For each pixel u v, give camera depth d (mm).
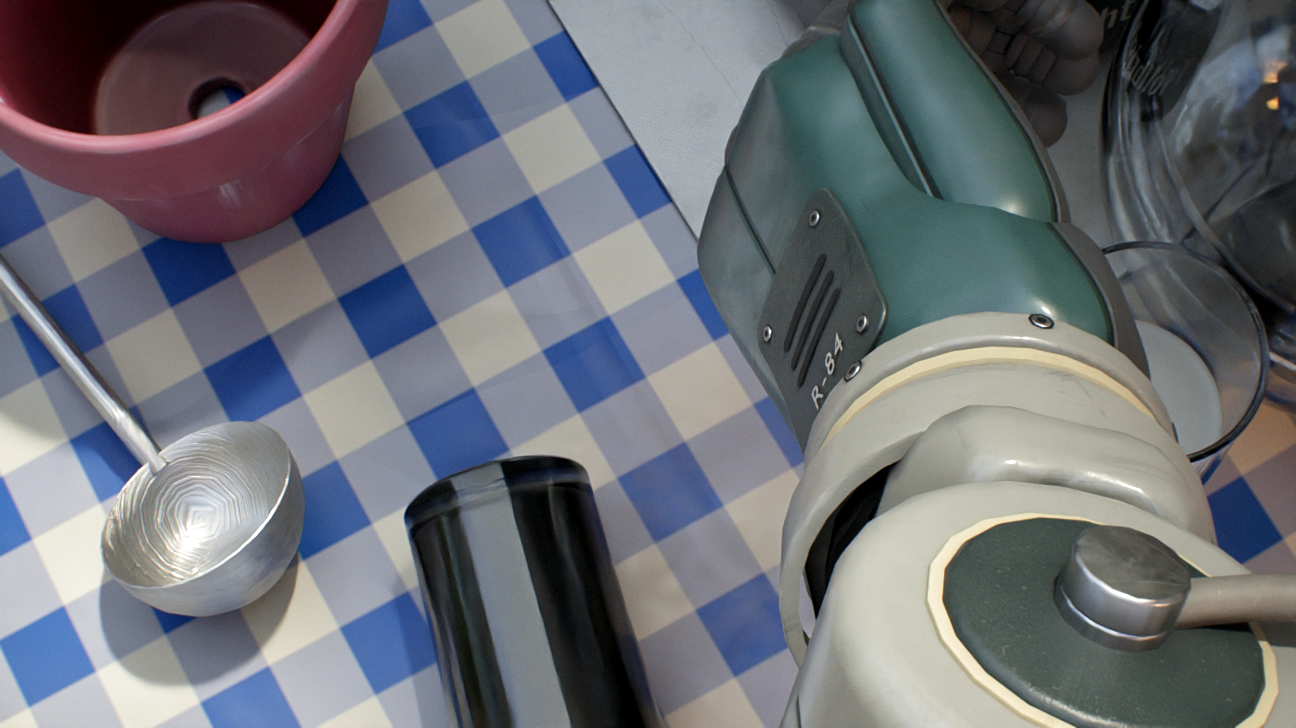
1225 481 777
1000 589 296
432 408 789
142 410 790
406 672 758
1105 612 288
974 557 301
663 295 803
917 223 397
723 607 764
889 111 414
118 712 753
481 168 820
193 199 747
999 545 304
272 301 803
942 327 370
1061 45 478
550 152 822
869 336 390
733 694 754
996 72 502
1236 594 298
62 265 809
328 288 805
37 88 773
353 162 821
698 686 755
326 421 788
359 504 778
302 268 807
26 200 818
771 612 764
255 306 803
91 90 815
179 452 768
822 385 403
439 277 806
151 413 789
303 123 713
